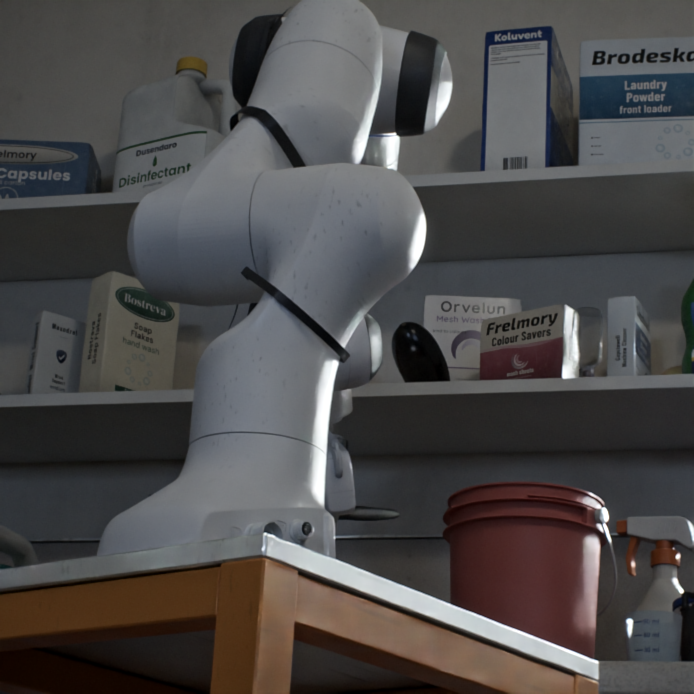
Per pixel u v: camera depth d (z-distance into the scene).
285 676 1.122
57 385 2.596
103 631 1.197
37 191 2.711
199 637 1.369
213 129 2.745
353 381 2.050
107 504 2.656
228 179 1.500
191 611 1.148
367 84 1.613
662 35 2.725
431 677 1.288
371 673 1.469
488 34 2.538
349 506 2.107
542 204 2.474
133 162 2.671
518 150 2.457
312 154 1.567
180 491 1.348
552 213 2.499
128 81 2.919
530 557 1.880
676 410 2.335
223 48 2.900
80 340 2.641
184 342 2.724
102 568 1.203
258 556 1.129
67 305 2.794
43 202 2.571
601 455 2.509
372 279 1.458
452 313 2.543
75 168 2.723
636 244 2.580
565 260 2.629
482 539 1.903
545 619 1.861
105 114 2.906
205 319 2.730
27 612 1.234
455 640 1.291
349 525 2.558
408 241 1.460
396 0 2.857
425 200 2.481
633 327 2.397
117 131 2.889
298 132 1.555
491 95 2.500
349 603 1.193
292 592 1.142
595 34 2.753
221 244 1.475
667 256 2.594
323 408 1.442
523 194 2.448
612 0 2.767
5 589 1.253
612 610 2.418
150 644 1.404
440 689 1.495
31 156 2.732
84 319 2.778
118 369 2.521
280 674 1.119
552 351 2.348
